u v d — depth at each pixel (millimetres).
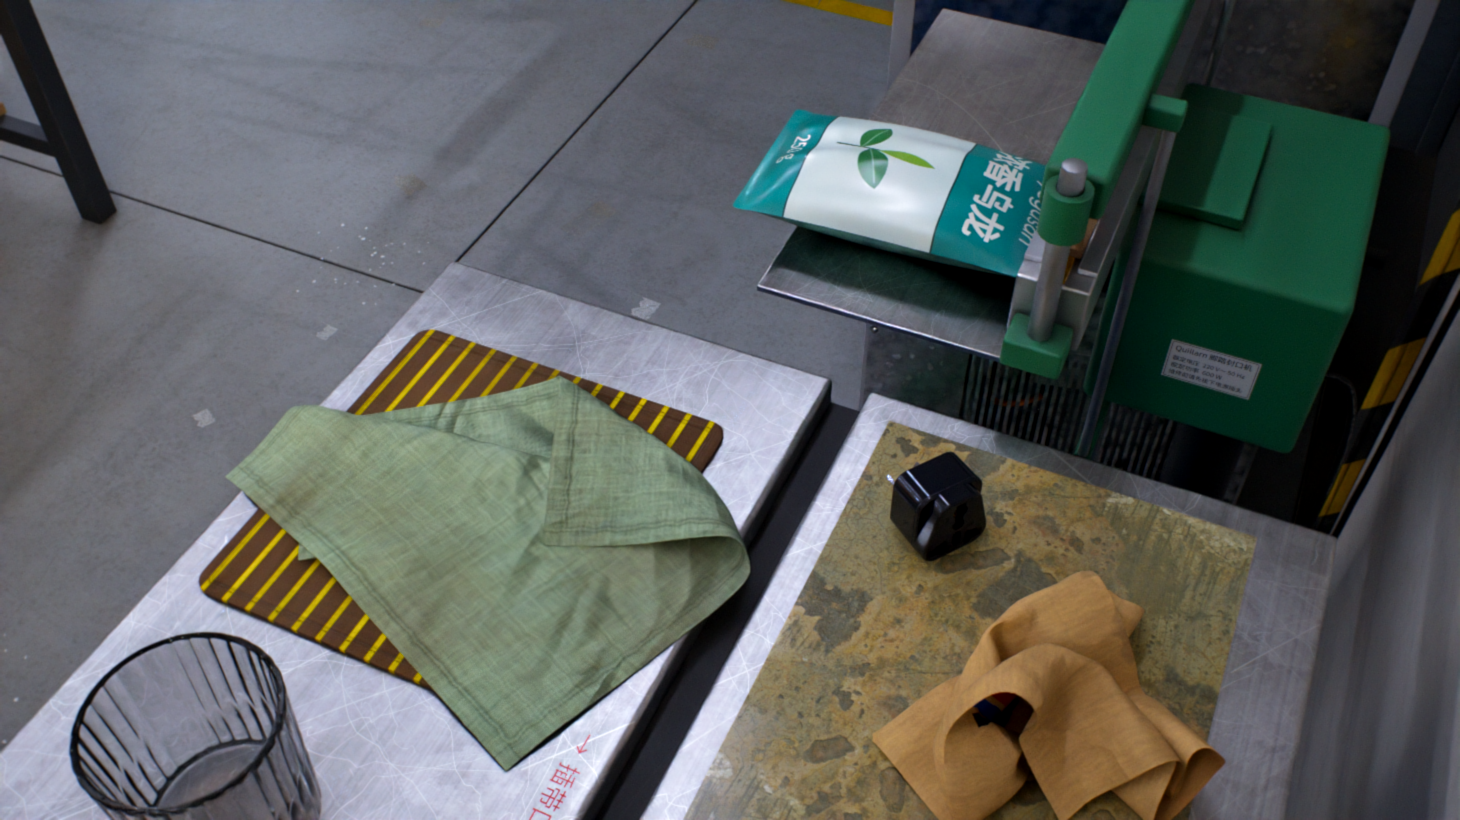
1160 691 689
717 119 2356
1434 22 2136
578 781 657
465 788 655
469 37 2540
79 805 649
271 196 2210
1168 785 632
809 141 983
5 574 1688
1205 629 715
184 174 2251
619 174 2249
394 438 792
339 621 717
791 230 2147
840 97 2402
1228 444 1088
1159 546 753
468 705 681
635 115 2365
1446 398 1029
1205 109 992
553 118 2359
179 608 727
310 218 2171
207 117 2364
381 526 755
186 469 1806
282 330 1991
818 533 761
